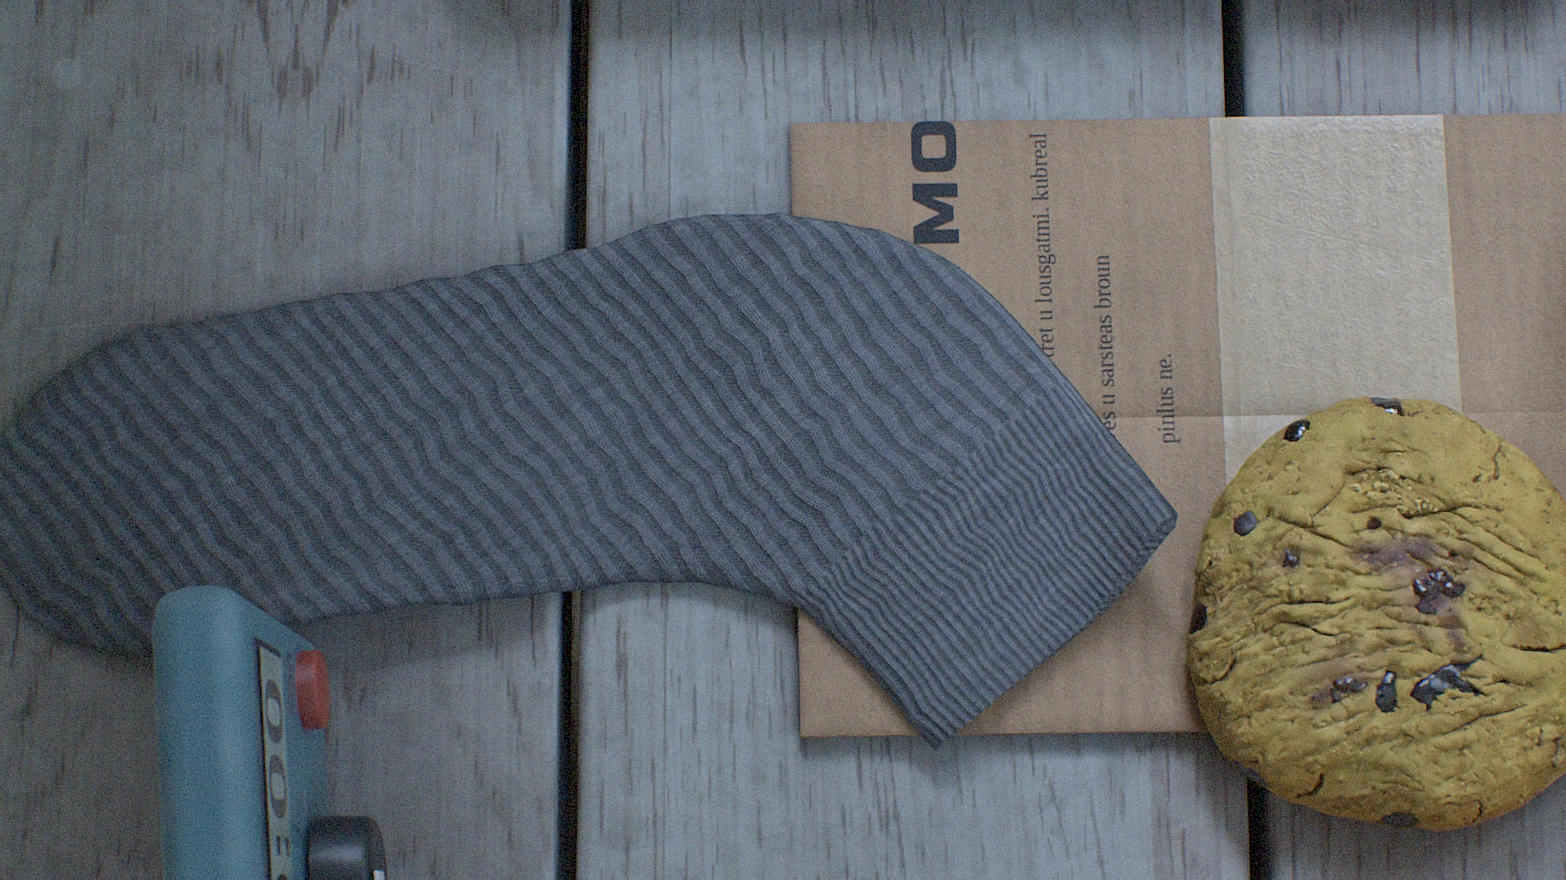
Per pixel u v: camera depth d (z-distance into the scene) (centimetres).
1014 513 51.7
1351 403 51.7
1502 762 49.7
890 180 53.5
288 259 53.5
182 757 43.1
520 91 54.2
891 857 51.3
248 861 43.0
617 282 52.7
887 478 51.6
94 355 52.5
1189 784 51.6
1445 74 54.5
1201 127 53.7
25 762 51.6
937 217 53.3
